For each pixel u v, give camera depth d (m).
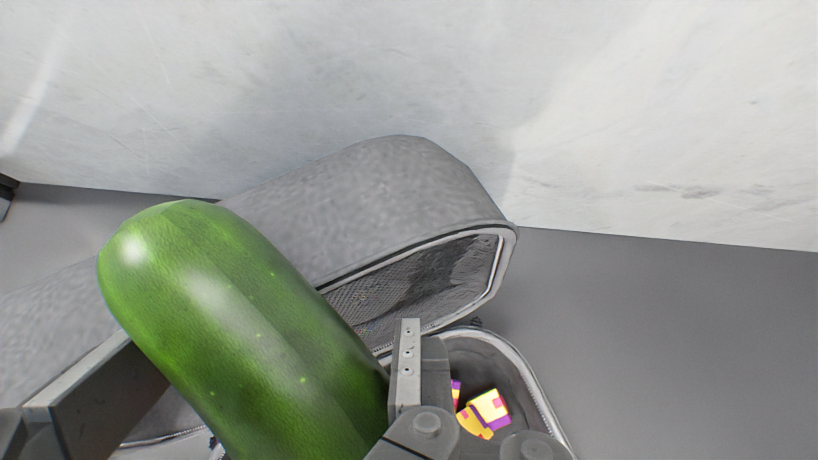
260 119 0.339
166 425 0.340
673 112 0.265
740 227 0.416
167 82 0.307
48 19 0.260
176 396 0.357
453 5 0.210
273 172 0.437
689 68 0.229
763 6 0.190
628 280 0.461
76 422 0.092
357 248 0.176
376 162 0.196
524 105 0.278
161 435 0.334
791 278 0.445
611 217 0.434
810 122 0.259
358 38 0.240
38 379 0.173
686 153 0.306
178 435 0.344
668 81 0.241
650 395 0.425
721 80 0.235
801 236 0.418
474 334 0.369
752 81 0.233
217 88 0.306
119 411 0.105
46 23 0.264
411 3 0.212
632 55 0.226
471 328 0.372
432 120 0.308
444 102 0.286
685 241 0.468
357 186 0.190
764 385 0.418
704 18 0.199
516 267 0.478
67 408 0.090
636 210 0.410
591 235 0.480
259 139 0.372
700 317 0.442
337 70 0.269
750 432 0.407
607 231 0.472
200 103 0.328
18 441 0.080
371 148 0.202
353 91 0.287
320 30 0.238
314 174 0.199
